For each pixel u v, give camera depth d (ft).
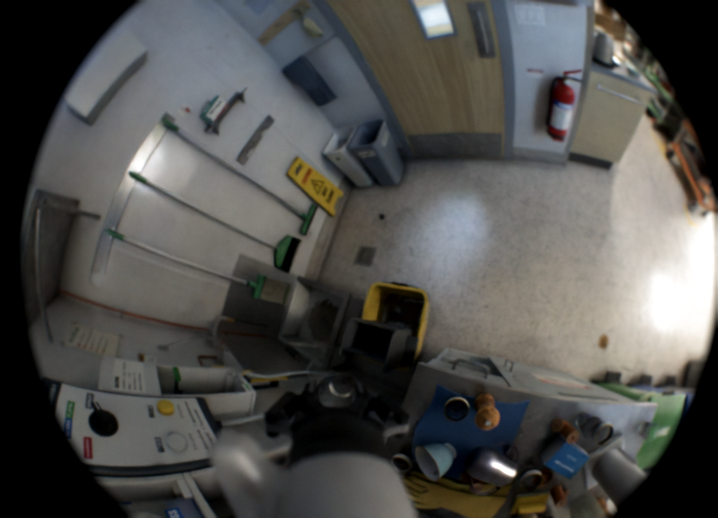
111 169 1.243
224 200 3.431
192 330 3.071
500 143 4.020
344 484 0.179
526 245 3.703
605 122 1.762
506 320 3.501
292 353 1.911
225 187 3.379
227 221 3.593
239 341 3.821
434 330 4.175
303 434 0.326
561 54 1.182
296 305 5.496
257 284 4.282
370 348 3.298
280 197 4.649
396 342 2.789
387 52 2.711
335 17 1.991
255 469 0.178
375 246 5.587
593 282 2.640
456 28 1.767
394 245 5.318
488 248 4.137
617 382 1.576
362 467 0.224
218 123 2.784
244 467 0.169
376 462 0.247
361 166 5.686
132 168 1.595
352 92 4.043
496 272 3.902
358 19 2.017
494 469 0.704
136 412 0.512
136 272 2.019
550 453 0.625
